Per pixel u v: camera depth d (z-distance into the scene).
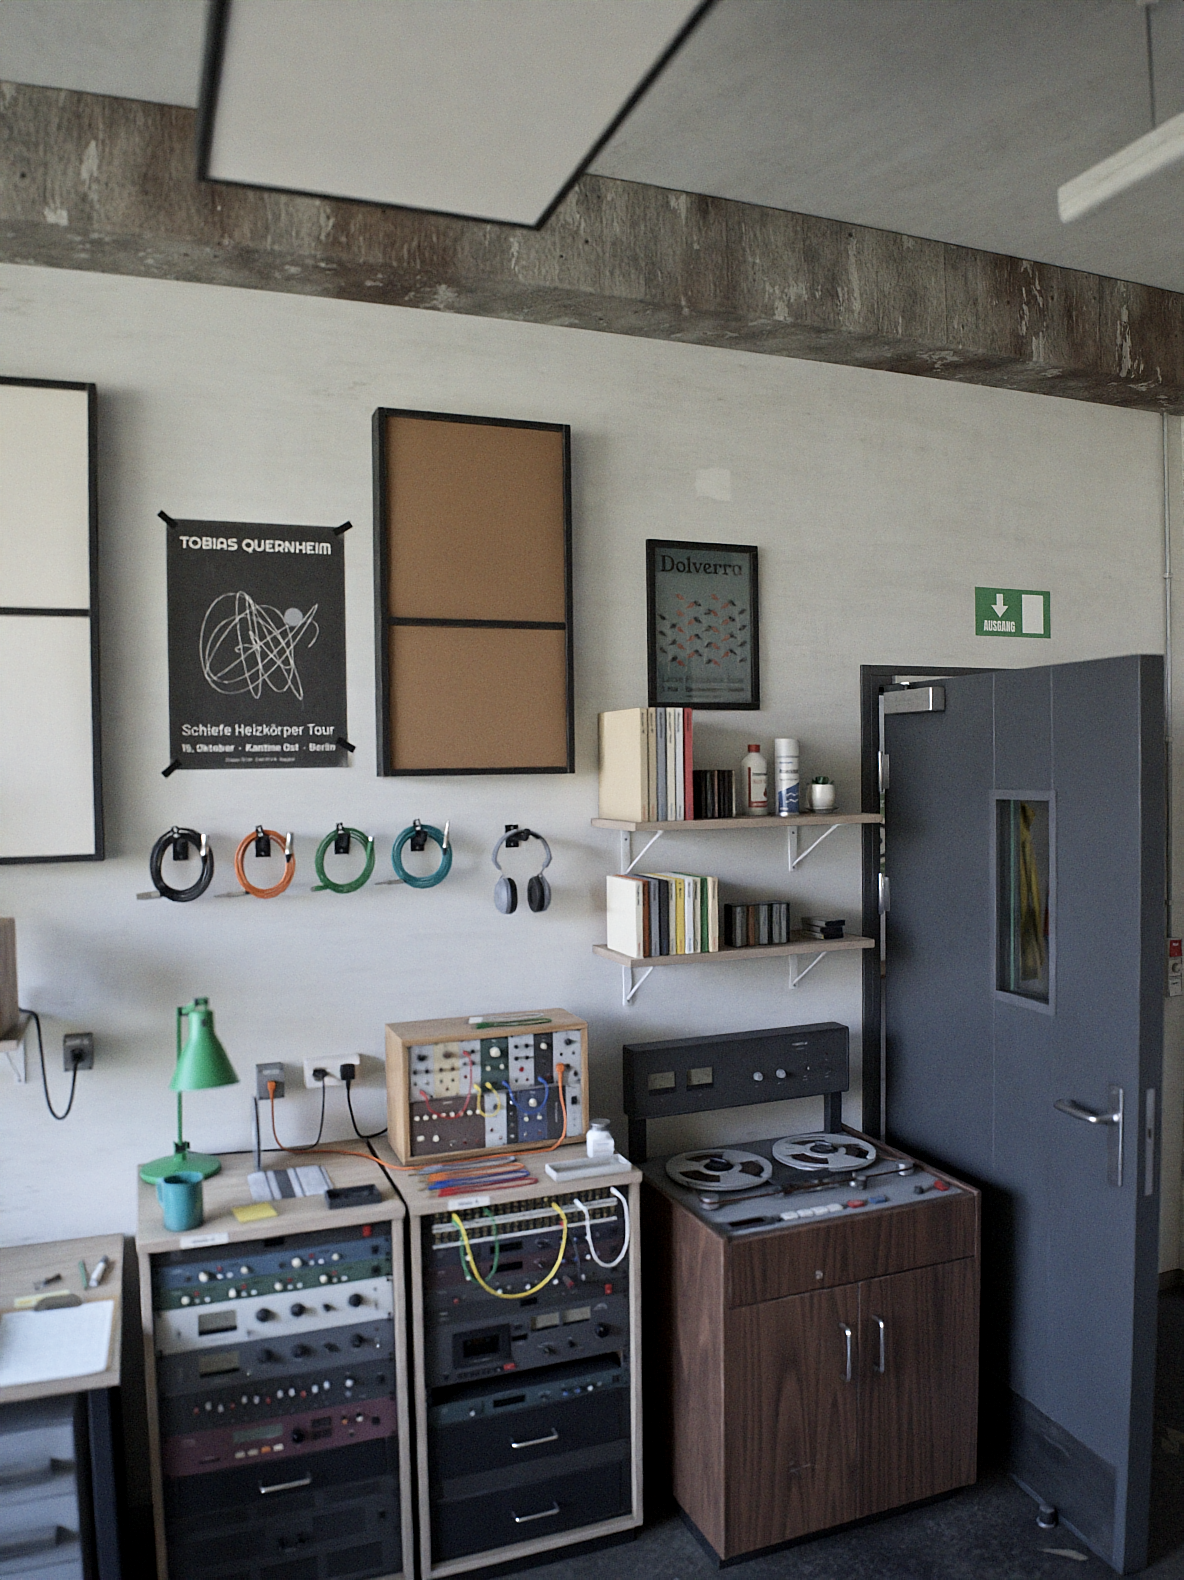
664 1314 2.778
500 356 2.993
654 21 1.522
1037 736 2.756
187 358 2.713
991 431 3.573
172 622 2.715
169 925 2.726
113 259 2.561
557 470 2.983
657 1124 3.200
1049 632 3.667
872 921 3.431
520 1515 2.563
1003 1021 2.900
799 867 3.348
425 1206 2.445
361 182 1.949
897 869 3.359
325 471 2.837
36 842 2.554
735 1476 2.516
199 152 1.825
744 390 3.254
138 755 2.694
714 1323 2.529
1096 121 2.565
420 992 2.951
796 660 3.331
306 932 2.844
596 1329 2.614
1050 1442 2.726
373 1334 2.437
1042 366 3.369
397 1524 2.462
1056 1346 2.710
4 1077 2.600
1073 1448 2.648
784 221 3.008
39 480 2.538
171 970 2.730
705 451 3.213
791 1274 2.555
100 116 2.399
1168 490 3.825
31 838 2.549
